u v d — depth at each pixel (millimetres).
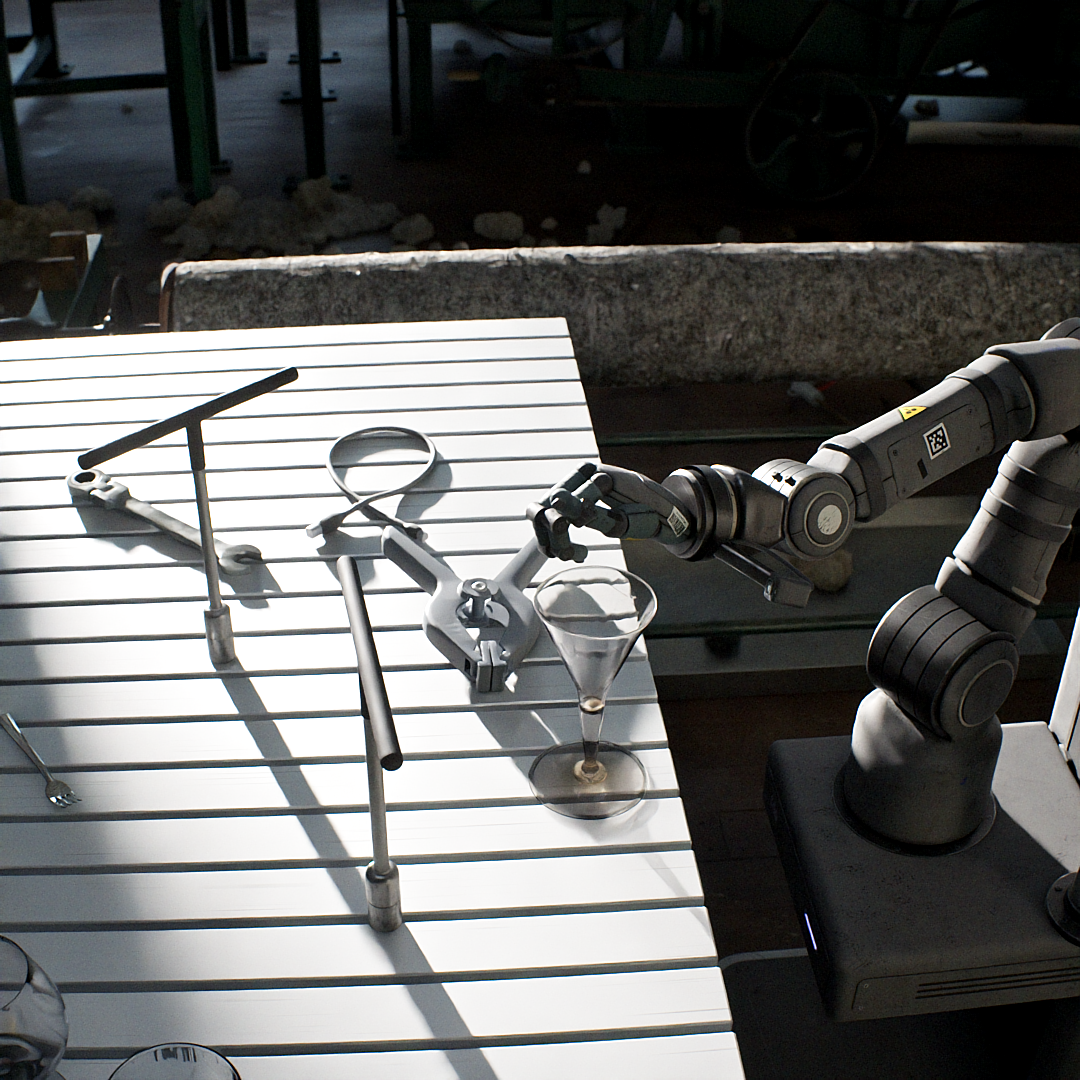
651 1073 963
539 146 4780
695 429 3237
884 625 1265
